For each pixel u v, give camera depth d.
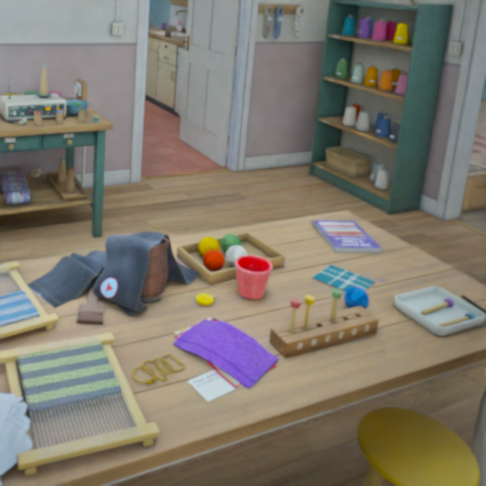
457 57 4.049
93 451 1.121
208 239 1.920
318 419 2.247
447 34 4.086
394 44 4.209
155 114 6.938
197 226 3.913
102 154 3.562
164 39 6.933
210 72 5.298
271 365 1.412
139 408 1.263
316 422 2.230
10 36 4.014
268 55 4.917
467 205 4.377
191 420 1.236
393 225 4.076
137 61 4.426
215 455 2.055
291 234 2.156
